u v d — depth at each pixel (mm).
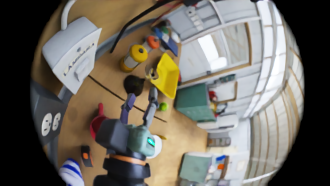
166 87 541
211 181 983
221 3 443
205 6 583
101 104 179
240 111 2728
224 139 3519
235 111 2786
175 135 1848
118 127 53
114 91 283
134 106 353
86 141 138
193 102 1720
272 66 620
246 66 1060
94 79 223
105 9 58
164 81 550
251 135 2488
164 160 1347
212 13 637
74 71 55
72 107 132
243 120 3266
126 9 111
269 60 655
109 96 262
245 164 713
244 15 397
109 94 263
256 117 2451
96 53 284
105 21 91
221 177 904
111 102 263
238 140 2831
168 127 1727
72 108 131
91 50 72
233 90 1847
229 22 612
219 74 1478
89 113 183
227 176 782
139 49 260
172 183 1209
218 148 3360
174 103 2098
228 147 2974
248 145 2125
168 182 1144
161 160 1291
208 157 1374
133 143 55
